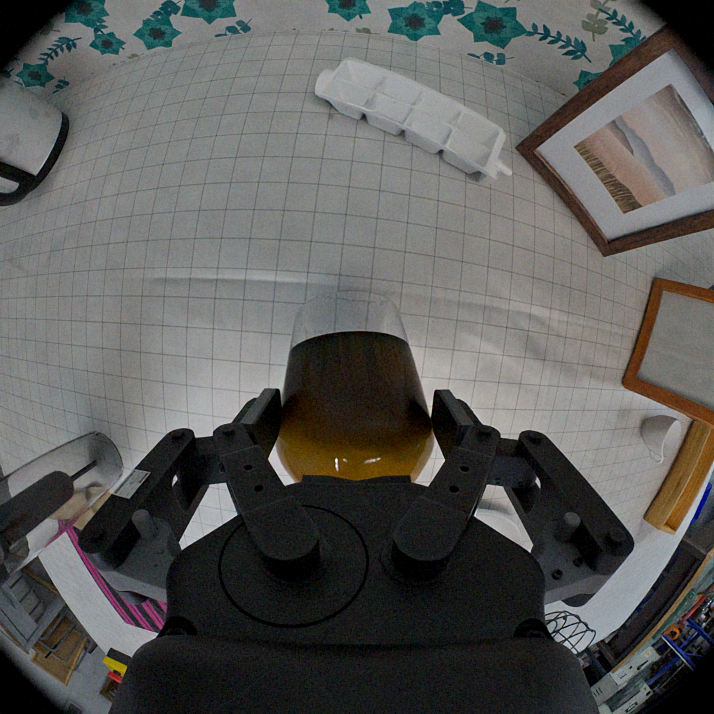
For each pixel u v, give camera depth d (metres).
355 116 0.216
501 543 0.052
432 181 0.239
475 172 0.240
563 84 0.205
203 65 0.195
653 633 0.489
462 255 0.252
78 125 0.187
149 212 0.223
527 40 0.160
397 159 0.234
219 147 0.219
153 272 0.233
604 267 0.264
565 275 0.262
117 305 0.234
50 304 0.223
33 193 0.194
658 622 0.502
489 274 0.256
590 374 0.283
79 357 0.237
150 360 0.245
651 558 0.395
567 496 0.060
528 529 0.075
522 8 0.118
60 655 0.483
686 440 0.322
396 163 0.234
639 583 0.415
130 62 0.177
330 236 0.242
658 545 0.388
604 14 0.075
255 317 0.248
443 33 0.186
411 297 0.255
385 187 0.238
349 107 0.200
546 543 0.055
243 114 0.214
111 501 0.055
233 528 0.056
